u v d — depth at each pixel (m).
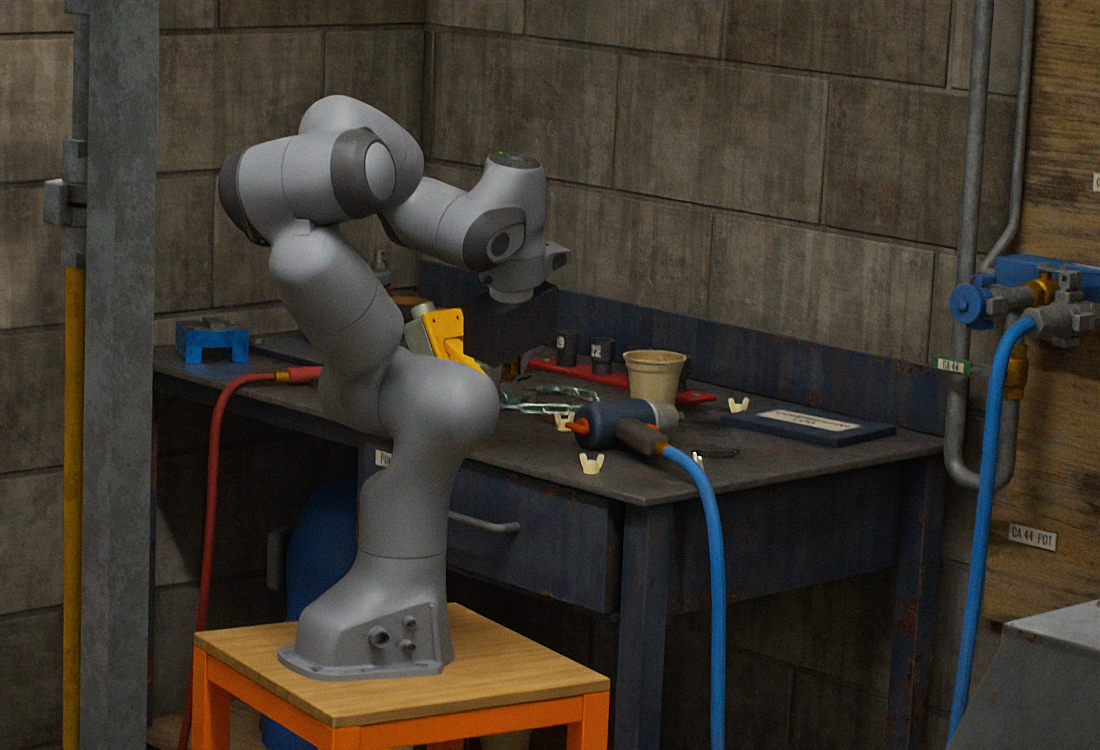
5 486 4.665
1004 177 4.234
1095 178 4.088
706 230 4.673
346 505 4.677
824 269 4.500
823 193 4.493
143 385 2.329
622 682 3.924
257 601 5.063
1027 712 1.148
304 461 5.083
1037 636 1.163
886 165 4.392
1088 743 1.124
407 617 3.641
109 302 2.300
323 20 4.953
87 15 2.295
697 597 4.018
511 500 4.037
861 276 4.448
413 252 5.178
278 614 5.100
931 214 4.338
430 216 3.816
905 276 4.385
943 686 4.408
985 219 4.267
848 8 4.416
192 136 4.805
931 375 4.303
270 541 4.760
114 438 2.318
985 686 1.166
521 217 3.829
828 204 4.482
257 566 5.049
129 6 2.260
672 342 4.680
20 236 4.608
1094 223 4.101
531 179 3.840
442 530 3.668
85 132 2.320
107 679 2.354
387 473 3.625
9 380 4.638
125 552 2.344
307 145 3.447
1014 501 4.249
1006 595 4.276
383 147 3.454
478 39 5.017
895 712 4.335
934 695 4.422
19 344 4.640
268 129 4.910
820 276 4.507
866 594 4.501
